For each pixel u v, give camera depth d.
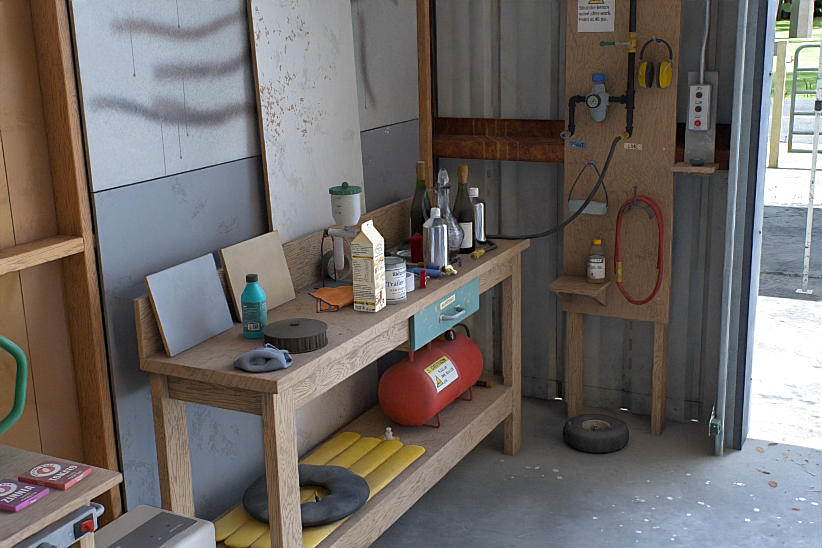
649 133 3.897
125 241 2.740
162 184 2.849
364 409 3.832
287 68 3.268
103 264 2.676
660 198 3.937
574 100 3.931
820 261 6.901
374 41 3.815
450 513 3.605
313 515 2.895
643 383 4.373
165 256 2.888
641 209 3.982
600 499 3.677
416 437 3.520
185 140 2.916
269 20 3.169
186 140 2.920
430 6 4.410
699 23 3.919
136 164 2.749
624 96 3.840
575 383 4.315
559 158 4.113
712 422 3.891
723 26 3.881
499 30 4.313
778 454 4.003
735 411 4.016
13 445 2.597
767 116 3.865
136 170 2.751
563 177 4.356
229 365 2.575
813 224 8.028
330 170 3.528
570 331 4.269
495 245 3.727
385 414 3.729
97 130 2.612
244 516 2.968
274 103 3.215
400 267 3.054
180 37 2.858
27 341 2.605
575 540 3.402
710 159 3.827
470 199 3.723
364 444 3.430
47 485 1.981
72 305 2.698
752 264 3.888
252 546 2.800
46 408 2.682
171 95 2.847
